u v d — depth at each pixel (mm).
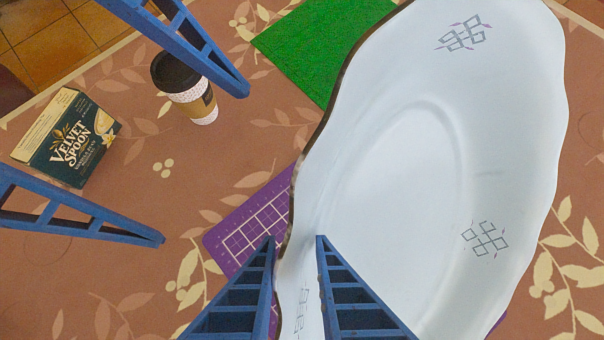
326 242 137
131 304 406
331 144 102
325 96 491
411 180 157
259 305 94
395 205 161
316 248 139
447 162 160
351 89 95
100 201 460
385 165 147
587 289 374
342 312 93
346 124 104
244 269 115
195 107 438
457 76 129
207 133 488
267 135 479
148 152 483
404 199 162
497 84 130
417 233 178
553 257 389
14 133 508
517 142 146
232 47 544
